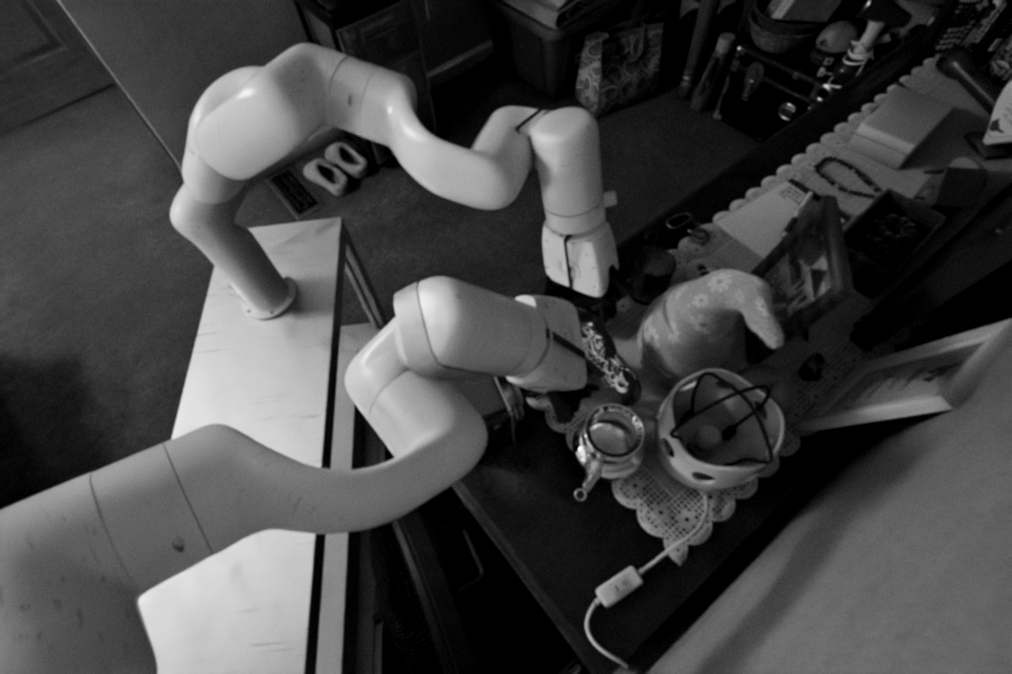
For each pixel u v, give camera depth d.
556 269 0.720
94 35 1.626
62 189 2.367
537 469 0.713
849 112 1.042
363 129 0.612
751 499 0.669
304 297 1.129
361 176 2.218
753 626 0.427
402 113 0.570
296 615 0.797
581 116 0.552
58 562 0.273
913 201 0.826
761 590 0.502
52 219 2.263
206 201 0.830
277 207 2.180
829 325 0.791
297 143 0.593
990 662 0.182
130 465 0.315
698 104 2.238
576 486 0.696
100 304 1.977
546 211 0.635
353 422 1.352
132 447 1.645
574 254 0.667
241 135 0.597
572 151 0.548
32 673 0.237
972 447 0.376
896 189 0.923
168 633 0.799
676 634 0.642
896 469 0.486
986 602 0.212
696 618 0.628
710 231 0.902
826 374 0.749
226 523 0.322
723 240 0.895
